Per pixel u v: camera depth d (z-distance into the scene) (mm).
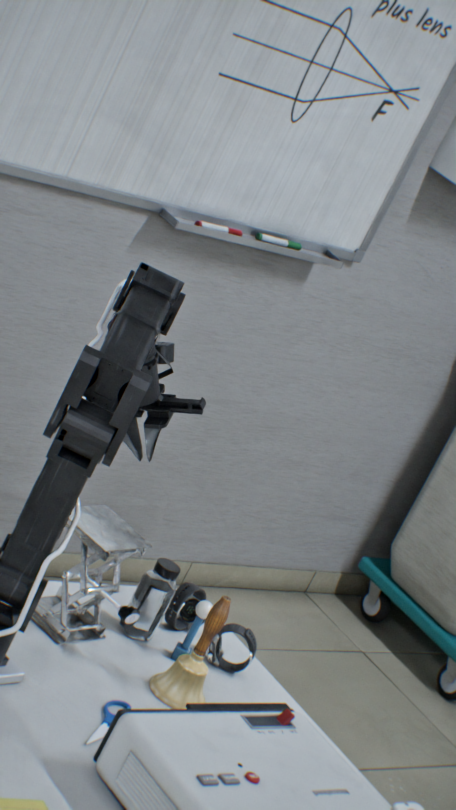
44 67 3444
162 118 3675
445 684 4631
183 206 3838
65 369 3923
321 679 4412
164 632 2531
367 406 4579
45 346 3854
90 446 2020
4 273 3683
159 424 2286
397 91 4009
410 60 3982
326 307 4290
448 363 4672
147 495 4293
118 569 2403
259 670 2559
